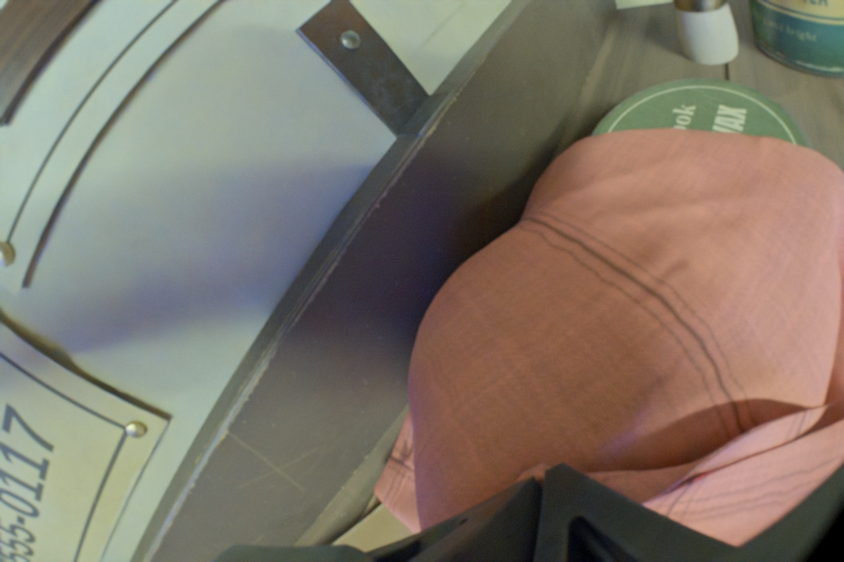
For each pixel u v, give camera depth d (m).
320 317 0.127
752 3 0.099
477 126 0.156
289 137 0.127
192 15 0.089
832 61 0.059
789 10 0.069
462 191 0.158
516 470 0.058
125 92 0.083
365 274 0.135
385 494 0.128
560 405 0.060
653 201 0.084
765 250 0.054
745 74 0.121
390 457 0.147
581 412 0.057
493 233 0.178
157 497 0.109
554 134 0.199
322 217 0.143
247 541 0.121
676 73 0.164
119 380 0.098
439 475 0.064
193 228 0.111
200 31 0.096
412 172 0.139
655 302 0.063
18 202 0.064
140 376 0.104
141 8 0.077
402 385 0.161
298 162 0.132
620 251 0.079
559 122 0.201
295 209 0.135
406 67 0.146
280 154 0.126
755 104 0.080
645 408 0.052
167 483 0.112
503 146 0.170
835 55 0.055
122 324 0.098
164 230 0.105
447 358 0.088
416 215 0.145
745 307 0.052
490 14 0.177
